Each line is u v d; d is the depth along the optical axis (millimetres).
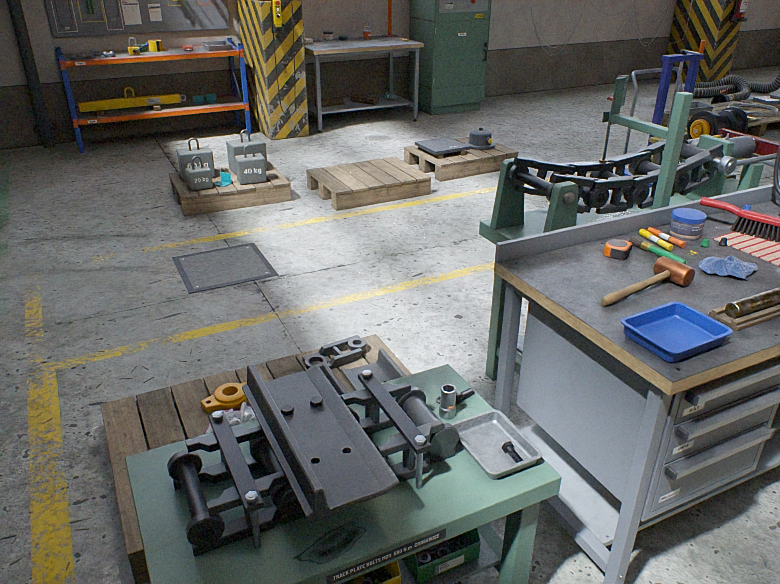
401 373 2628
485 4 7026
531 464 1687
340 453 1529
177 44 6400
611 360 1690
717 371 1545
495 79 8178
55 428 2664
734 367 1572
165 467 1683
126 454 2327
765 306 1724
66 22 5901
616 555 1839
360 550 1459
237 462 1498
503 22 7886
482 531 1974
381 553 1469
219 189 4766
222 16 6455
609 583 1895
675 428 1640
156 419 2495
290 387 1751
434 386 1992
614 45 8776
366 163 5327
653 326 1680
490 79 8146
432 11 6845
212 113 6829
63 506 2301
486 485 1633
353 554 1449
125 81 6336
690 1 8721
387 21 7241
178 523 1523
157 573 1403
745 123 4437
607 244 2045
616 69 8967
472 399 1937
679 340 1622
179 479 1602
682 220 2147
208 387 2675
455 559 1821
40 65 5969
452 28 6979
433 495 1603
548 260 2030
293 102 6361
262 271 3914
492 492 1613
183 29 6350
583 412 1905
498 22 7856
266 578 1394
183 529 1508
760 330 1673
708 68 8689
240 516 1542
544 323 1985
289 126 6447
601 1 8382
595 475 1916
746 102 7413
